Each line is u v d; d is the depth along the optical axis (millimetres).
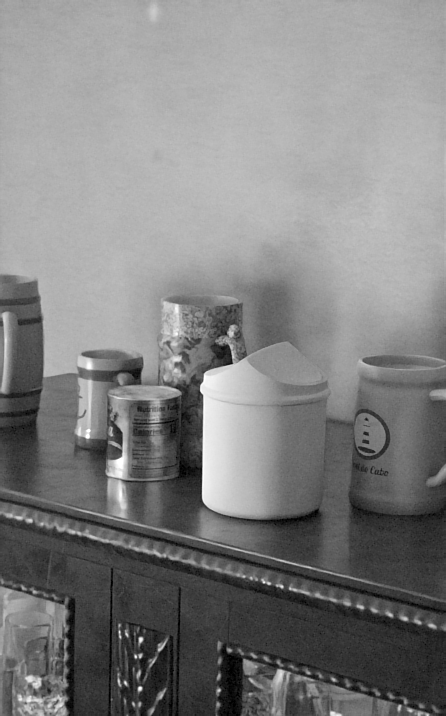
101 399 2047
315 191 2249
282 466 1764
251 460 1762
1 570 1944
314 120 2238
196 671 1782
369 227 2205
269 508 1769
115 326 2491
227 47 2310
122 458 1920
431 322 2164
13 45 2551
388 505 1809
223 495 1782
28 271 2586
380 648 1636
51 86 2514
